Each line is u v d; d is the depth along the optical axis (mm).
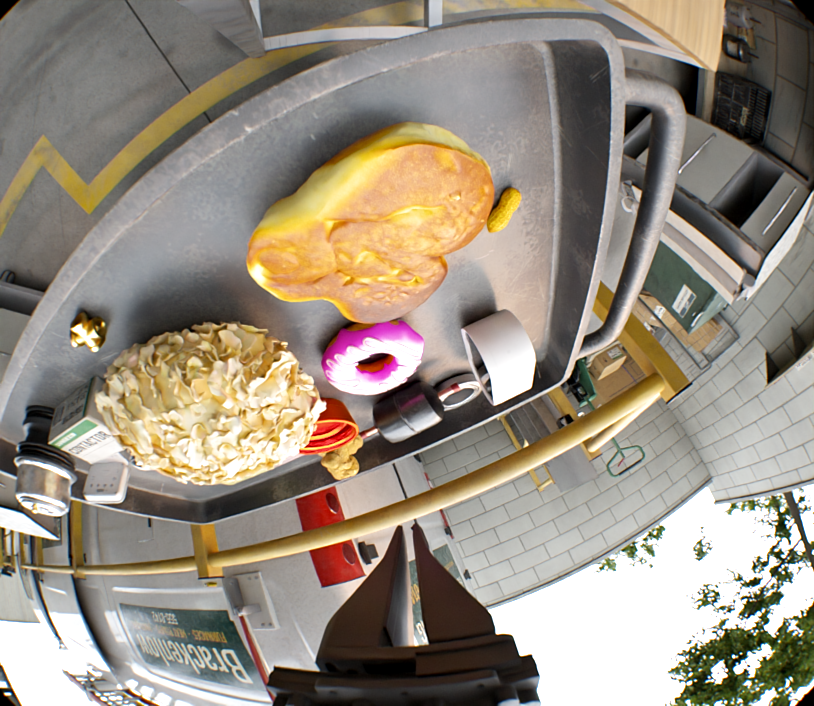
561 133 180
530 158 200
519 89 150
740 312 1446
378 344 272
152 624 751
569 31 79
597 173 175
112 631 748
